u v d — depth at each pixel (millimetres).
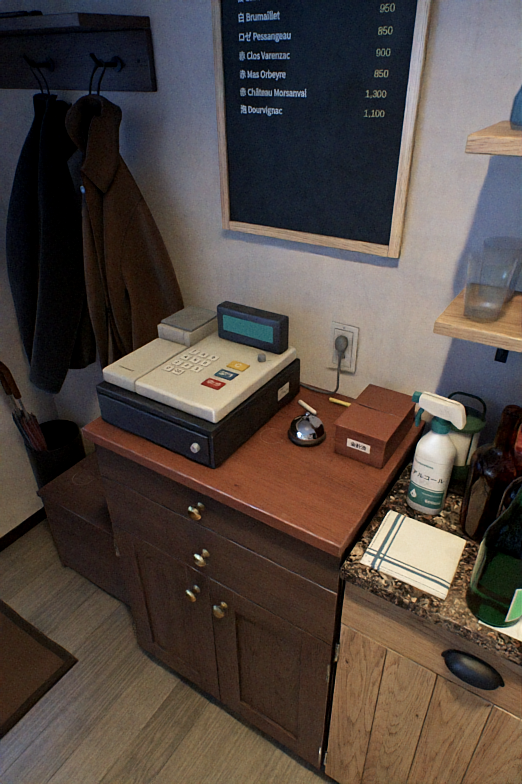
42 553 2142
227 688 1489
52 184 1397
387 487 1113
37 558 2121
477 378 1123
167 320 1313
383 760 1205
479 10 841
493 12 833
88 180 1243
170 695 1657
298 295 1277
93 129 1197
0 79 1468
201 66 1145
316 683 1213
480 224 983
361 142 1018
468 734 995
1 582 2026
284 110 1072
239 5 1027
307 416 1162
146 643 1667
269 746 1531
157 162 1328
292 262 1244
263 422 1219
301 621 1131
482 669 881
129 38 1186
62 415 2187
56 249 1443
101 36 1224
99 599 1955
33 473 2183
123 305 1417
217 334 1327
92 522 1733
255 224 1233
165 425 1113
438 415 952
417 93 922
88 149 1213
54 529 1953
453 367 1141
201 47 1126
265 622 1215
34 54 1359
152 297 1441
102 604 1937
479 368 1110
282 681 1313
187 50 1146
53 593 1981
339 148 1046
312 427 1149
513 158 907
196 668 1563
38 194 1414
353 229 1107
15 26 1116
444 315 908
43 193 1399
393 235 1060
